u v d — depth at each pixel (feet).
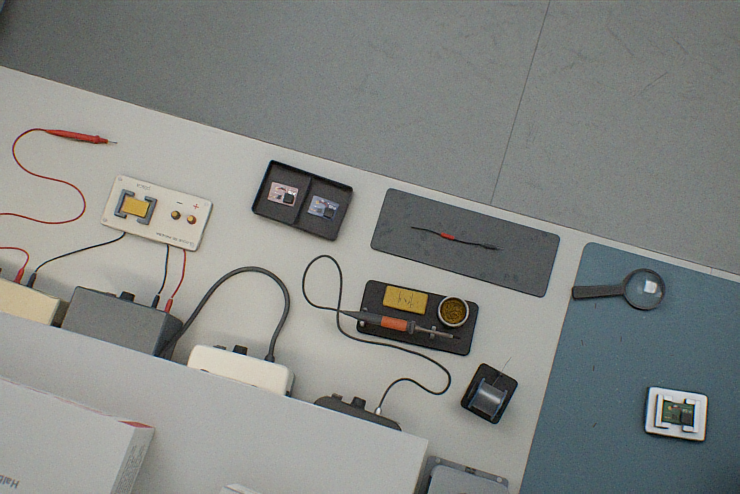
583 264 5.410
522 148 8.141
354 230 5.495
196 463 2.565
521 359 5.325
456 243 5.449
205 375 2.609
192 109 8.297
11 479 2.378
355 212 5.515
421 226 5.475
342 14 8.423
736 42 8.261
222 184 5.571
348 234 5.491
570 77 8.248
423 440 2.558
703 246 7.934
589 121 8.168
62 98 5.700
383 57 8.336
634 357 5.302
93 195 5.581
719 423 5.222
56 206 5.575
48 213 5.568
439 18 8.389
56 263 5.510
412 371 5.330
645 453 5.203
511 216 5.483
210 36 8.420
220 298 5.442
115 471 2.374
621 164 8.088
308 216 5.513
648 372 5.284
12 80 5.731
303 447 2.564
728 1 8.333
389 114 8.235
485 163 8.126
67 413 2.405
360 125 8.224
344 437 2.566
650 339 5.318
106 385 2.612
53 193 5.590
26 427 2.401
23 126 5.674
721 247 7.928
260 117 8.265
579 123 8.168
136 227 5.496
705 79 8.207
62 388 2.614
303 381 5.338
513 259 5.422
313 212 5.504
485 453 5.234
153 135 5.641
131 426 2.394
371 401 5.306
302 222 5.507
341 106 8.262
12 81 5.729
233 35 8.416
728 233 7.948
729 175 8.041
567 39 8.315
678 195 8.022
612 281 5.386
